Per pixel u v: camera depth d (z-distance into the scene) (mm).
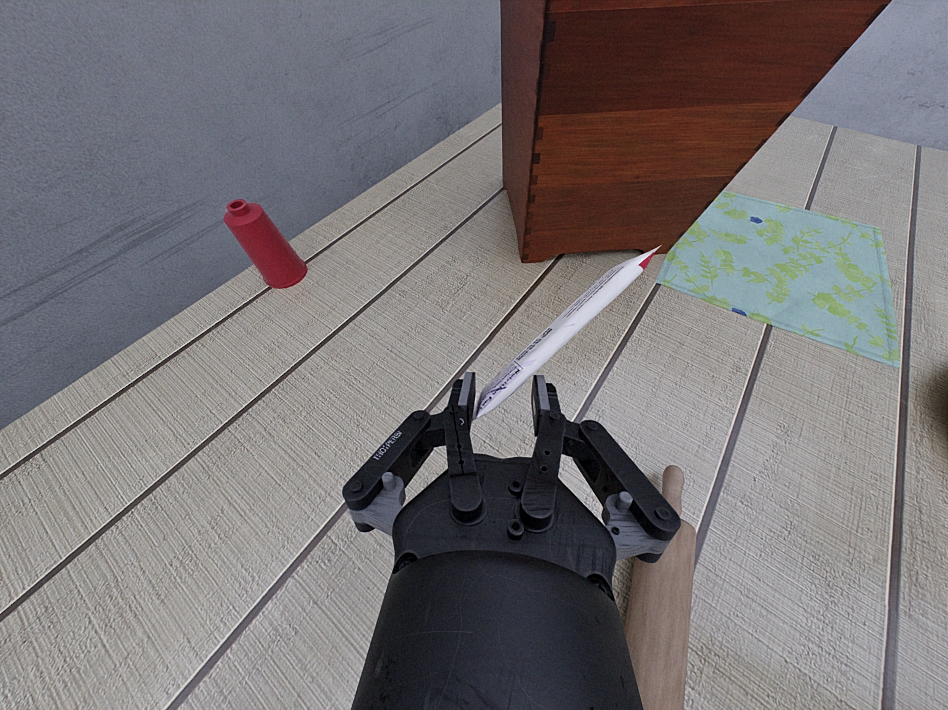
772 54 259
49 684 243
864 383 359
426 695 59
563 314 192
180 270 603
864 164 586
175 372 384
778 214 515
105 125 443
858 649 244
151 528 297
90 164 449
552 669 61
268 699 236
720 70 266
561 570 79
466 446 137
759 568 272
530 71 287
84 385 377
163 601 268
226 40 498
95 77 416
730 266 456
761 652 244
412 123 874
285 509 303
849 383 359
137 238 530
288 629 257
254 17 511
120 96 441
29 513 306
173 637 256
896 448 321
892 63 1045
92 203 469
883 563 272
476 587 73
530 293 438
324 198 772
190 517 301
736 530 286
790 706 229
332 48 623
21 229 429
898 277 440
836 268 450
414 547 106
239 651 250
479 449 329
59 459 332
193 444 338
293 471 321
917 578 266
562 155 323
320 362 387
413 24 734
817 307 415
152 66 451
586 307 176
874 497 298
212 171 567
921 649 243
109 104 436
